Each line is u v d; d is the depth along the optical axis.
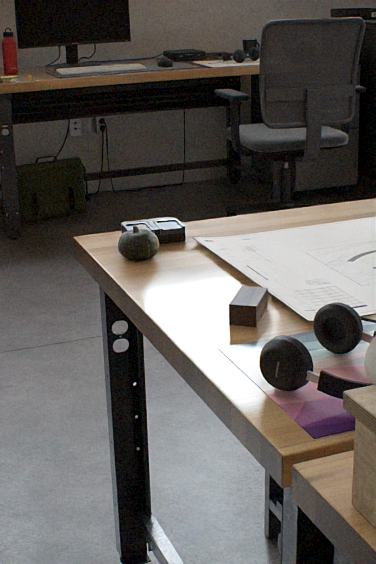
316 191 5.196
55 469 2.416
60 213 4.816
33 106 4.855
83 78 4.286
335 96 4.049
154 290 1.486
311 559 1.138
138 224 1.755
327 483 0.927
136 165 5.361
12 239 4.436
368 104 4.978
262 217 1.883
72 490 2.317
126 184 5.362
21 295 3.698
